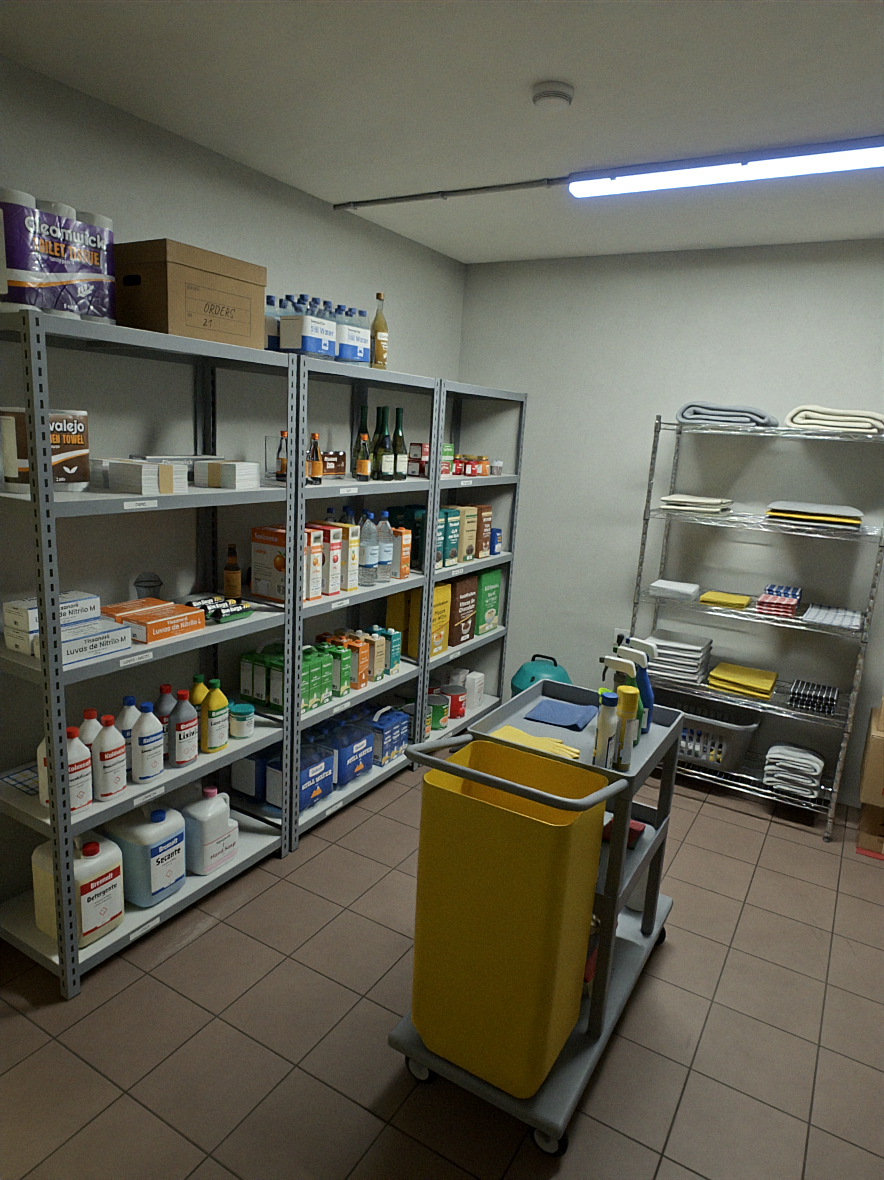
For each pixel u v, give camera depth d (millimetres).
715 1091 1987
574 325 3957
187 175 2576
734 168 2387
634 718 1887
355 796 3293
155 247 2092
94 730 2221
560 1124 1688
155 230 2504
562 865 1564
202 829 2566
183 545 2822
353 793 3275
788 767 3368
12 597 2287
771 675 3552
